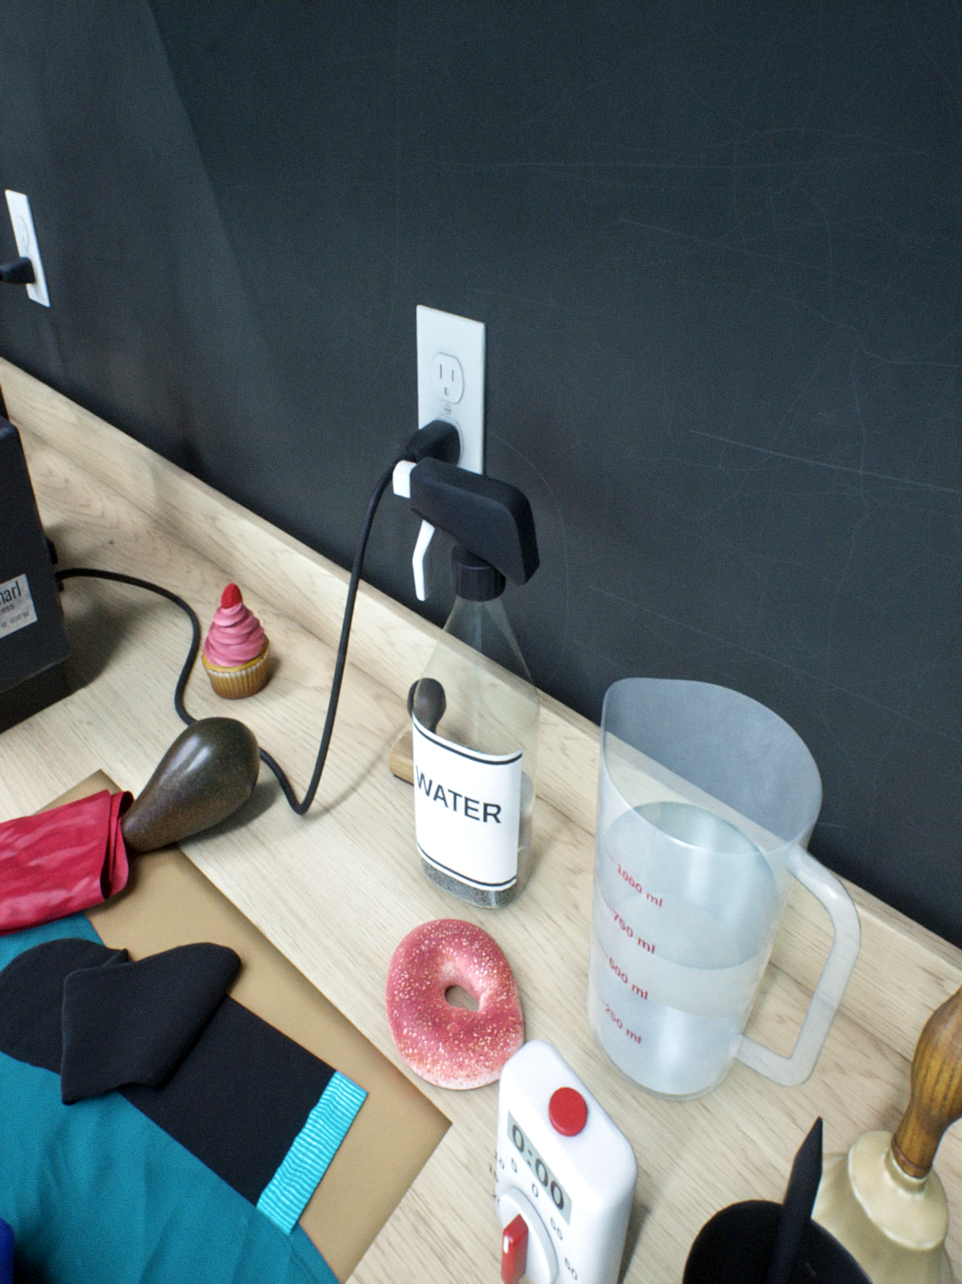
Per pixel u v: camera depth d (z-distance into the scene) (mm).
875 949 453
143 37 729
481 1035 447
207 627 801
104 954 507
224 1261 381
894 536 407
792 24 365
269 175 666
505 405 565
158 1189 405
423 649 668
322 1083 447
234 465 866
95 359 1037
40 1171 411
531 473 568
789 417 426
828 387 406
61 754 656
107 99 809
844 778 471
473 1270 381
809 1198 286
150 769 643
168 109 738
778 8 367
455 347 573
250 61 636
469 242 540
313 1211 399
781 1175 415
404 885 558
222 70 665
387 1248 388
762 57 378
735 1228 312
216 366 826
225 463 878
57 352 1122
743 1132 431
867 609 429
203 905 542
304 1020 479
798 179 385
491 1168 381
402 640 686
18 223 1056
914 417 383
